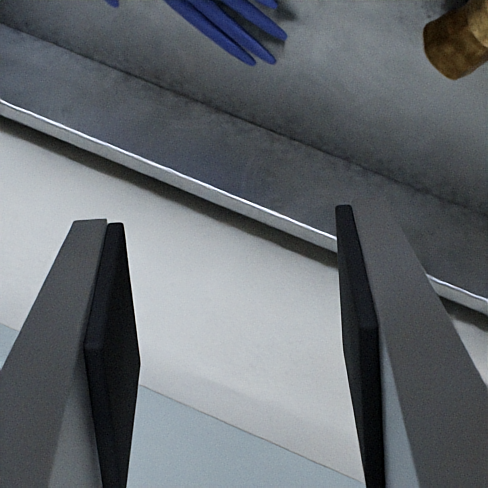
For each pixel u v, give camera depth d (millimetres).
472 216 793
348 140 798
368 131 786
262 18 742
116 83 827
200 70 806
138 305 762
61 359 131
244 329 760
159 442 672
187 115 817
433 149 775
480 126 747
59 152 824
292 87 785
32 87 817
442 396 119
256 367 746
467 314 784
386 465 139
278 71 781
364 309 138
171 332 754
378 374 137
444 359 125
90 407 138
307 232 777
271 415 728
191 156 798
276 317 768
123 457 146
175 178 791
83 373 135
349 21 732
